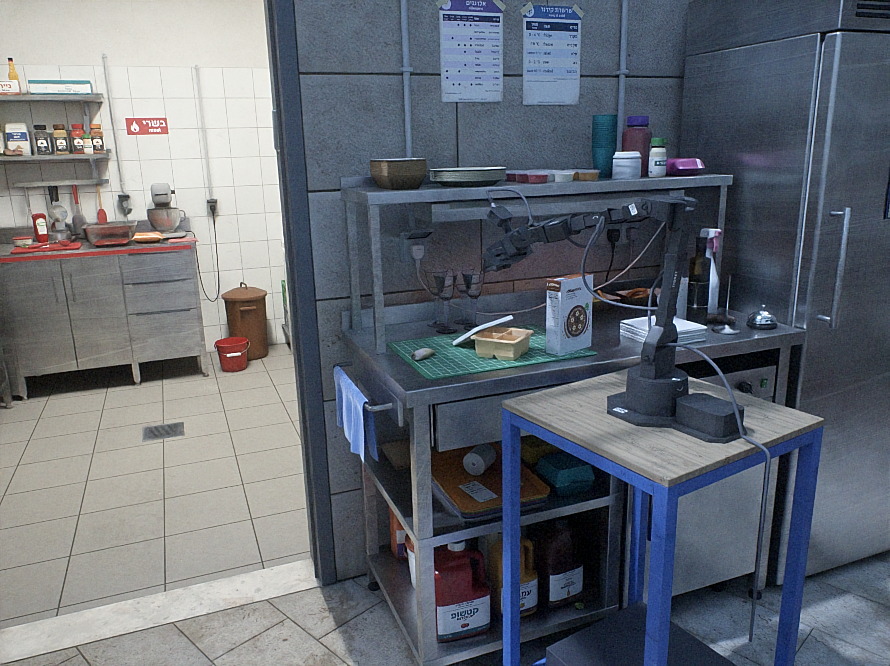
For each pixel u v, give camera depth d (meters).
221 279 5.125
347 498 2.350
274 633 2.162
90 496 3.060
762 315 2.038
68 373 4.797
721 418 1.323
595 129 2.196
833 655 2.008
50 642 2.145
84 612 2.282
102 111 4.601
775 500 2.222
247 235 5.119
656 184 2.089
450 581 1.851
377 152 2.116
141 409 4.085
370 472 2.123
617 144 2.391
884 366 2.196
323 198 2.089
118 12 4.506
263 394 4.282
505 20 2.165
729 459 1.278
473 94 2.180
